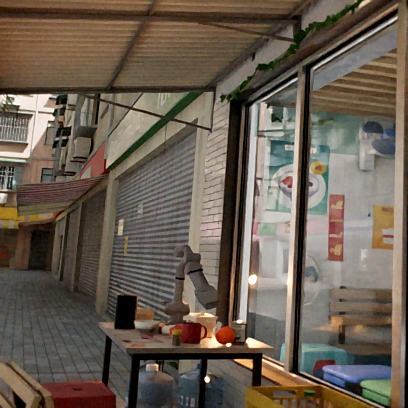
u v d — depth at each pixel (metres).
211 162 4.198
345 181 4.437
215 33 3.208
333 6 2.694
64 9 2.713
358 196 4.452
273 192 4.253
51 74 3.691
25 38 3.002
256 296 3.844
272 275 4.163
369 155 4.448
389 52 3.109
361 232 4.416
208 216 4.115
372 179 4.508
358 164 4.491
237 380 3.260
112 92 4.129
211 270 3.911
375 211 4.475
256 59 3.585
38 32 2.938
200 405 2.973
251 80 3.603
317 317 4.214
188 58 3.607
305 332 4.171
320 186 4.369
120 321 2.682
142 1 2.666
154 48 3.367
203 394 2.985
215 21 2.903
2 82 3.766
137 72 3.845
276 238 4.211
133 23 2.925
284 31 3.215
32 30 2.922
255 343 2.451
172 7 2.787
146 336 2.468
